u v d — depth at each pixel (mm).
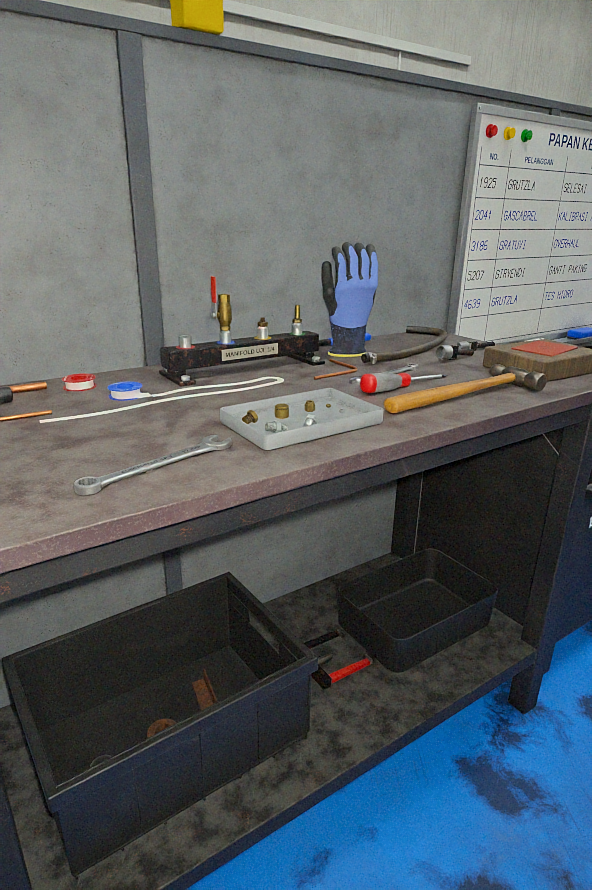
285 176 1165
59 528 531
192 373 1053
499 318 1661
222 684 1185
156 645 1168
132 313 1081
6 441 731
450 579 1490
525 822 1136
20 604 1146
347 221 1284
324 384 995
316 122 1164
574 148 1601
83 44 900
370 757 1048
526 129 1466
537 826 1129
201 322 1166
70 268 995
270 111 1103
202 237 1109
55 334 1017
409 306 1476
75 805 800
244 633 1208
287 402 861
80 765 1008
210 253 1129
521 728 1345
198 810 946
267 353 1079
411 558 1491
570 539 1208
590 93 5681
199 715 882
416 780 1218
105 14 897
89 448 712
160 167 1024
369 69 1183
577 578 1424
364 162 1259
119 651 1118
